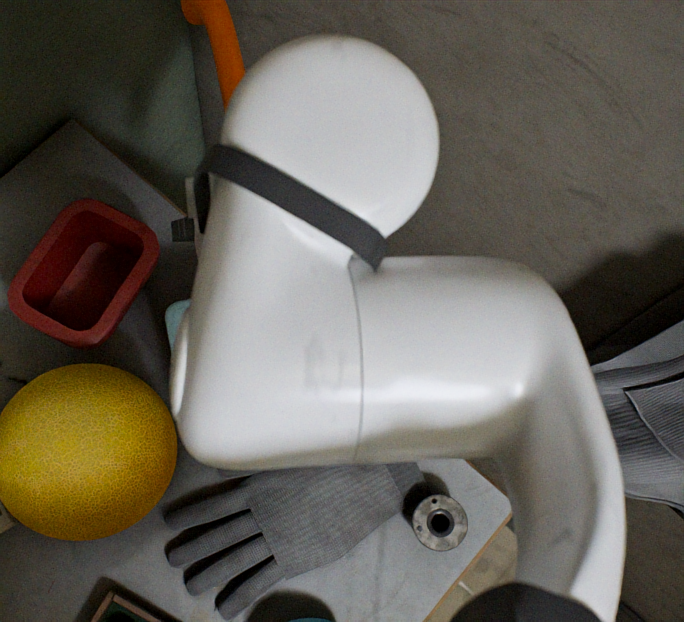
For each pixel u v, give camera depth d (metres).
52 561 0.741
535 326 0.279
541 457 0.271
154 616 0.713
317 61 0.275
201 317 0.277
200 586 0.726
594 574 0.230
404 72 0.281
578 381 0.267
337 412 0.272
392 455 0.290
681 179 0.570
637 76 0.530
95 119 0.932
